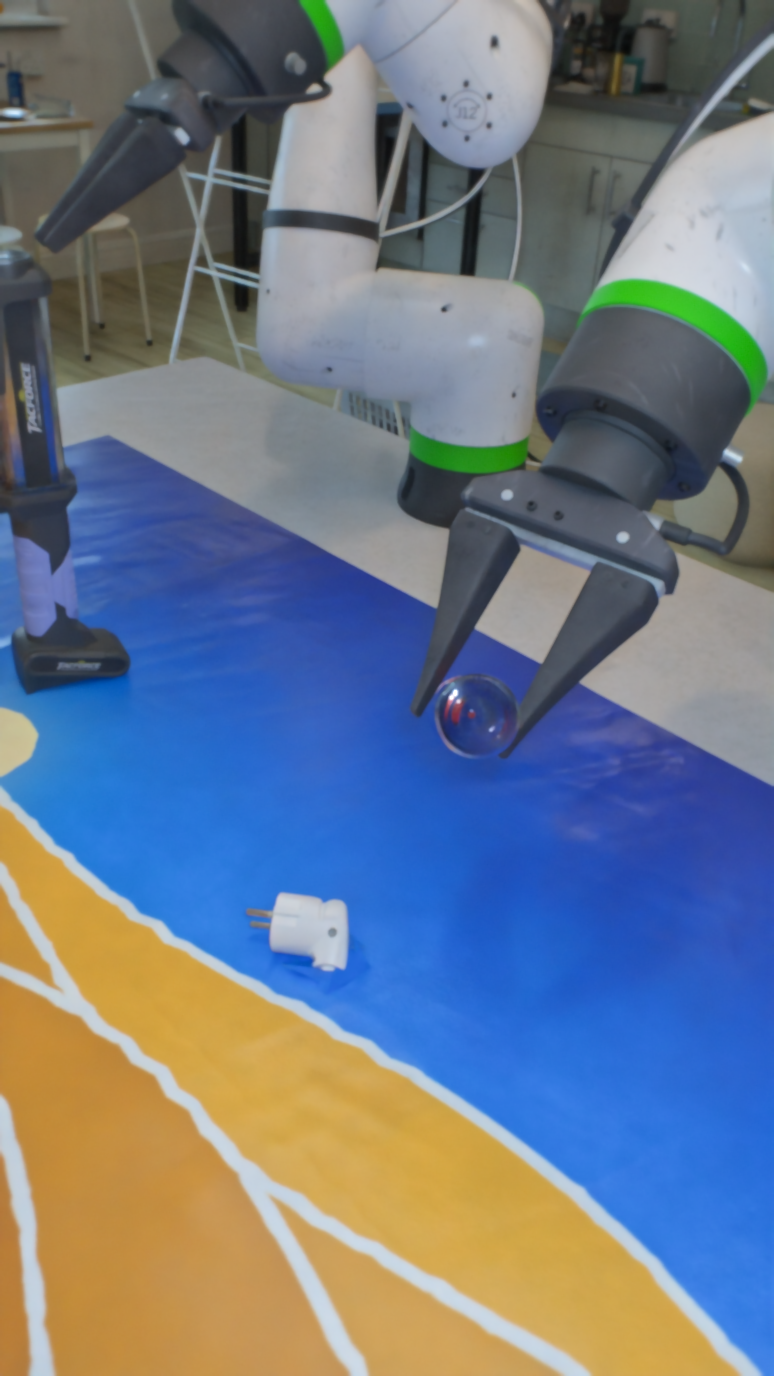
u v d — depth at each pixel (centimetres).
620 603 55.2
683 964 73.8
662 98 429.2
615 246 64.4
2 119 406.3
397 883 78.8
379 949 73.5
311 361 121.4
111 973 70.8
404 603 112.3
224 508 128.7
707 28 431.9
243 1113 62.9
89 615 107.1
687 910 78.0
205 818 83.6
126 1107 62.8
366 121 117.7
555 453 58.2
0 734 91.0
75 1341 52.3
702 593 117.4
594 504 57.2
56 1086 63.7
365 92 116.7
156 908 75.6
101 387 160.4
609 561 57.3
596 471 56.5
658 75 433.3
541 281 457.6
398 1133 62.3
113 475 134.8
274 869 79.3
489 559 58.6
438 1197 59.2
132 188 75.7
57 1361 51.6
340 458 142.9
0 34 451.8
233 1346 52.5
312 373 122.9
